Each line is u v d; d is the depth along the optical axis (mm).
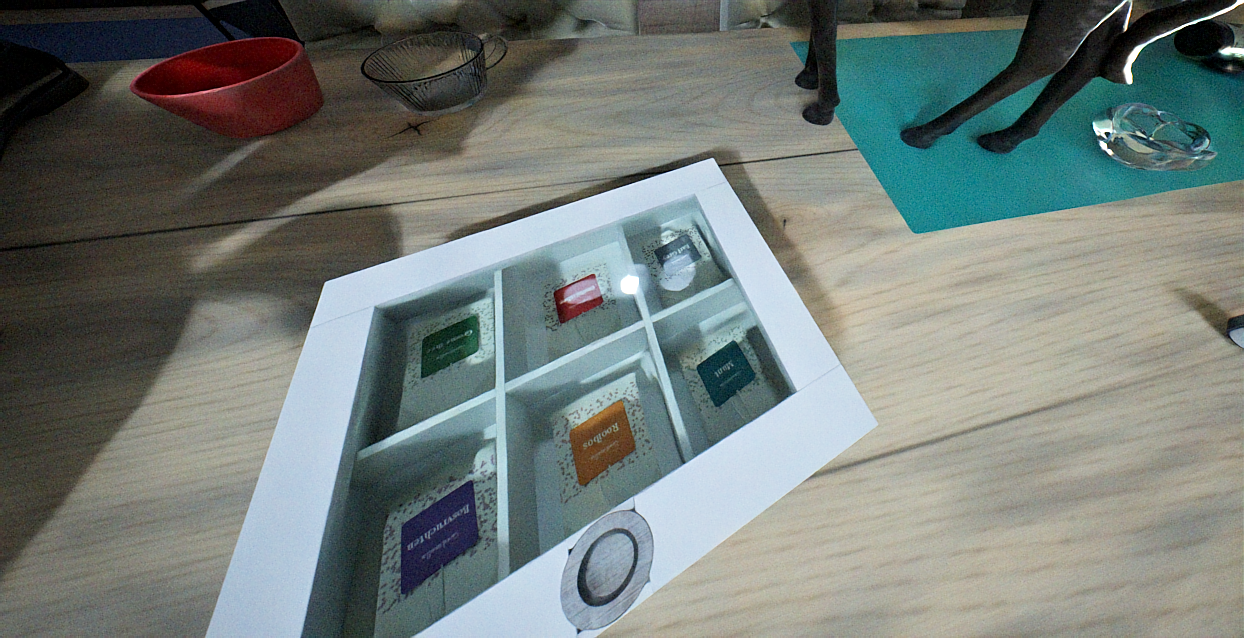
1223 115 515
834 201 368
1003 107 505
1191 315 297
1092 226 360
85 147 377
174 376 236
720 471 166
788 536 196
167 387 232
